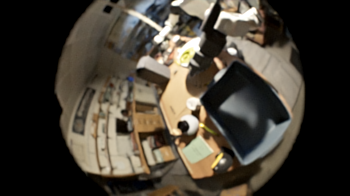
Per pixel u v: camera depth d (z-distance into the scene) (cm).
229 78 34.6
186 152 39.3
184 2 23.8
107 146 77.4
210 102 40.0
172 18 48.1
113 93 190.0
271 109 15.1
